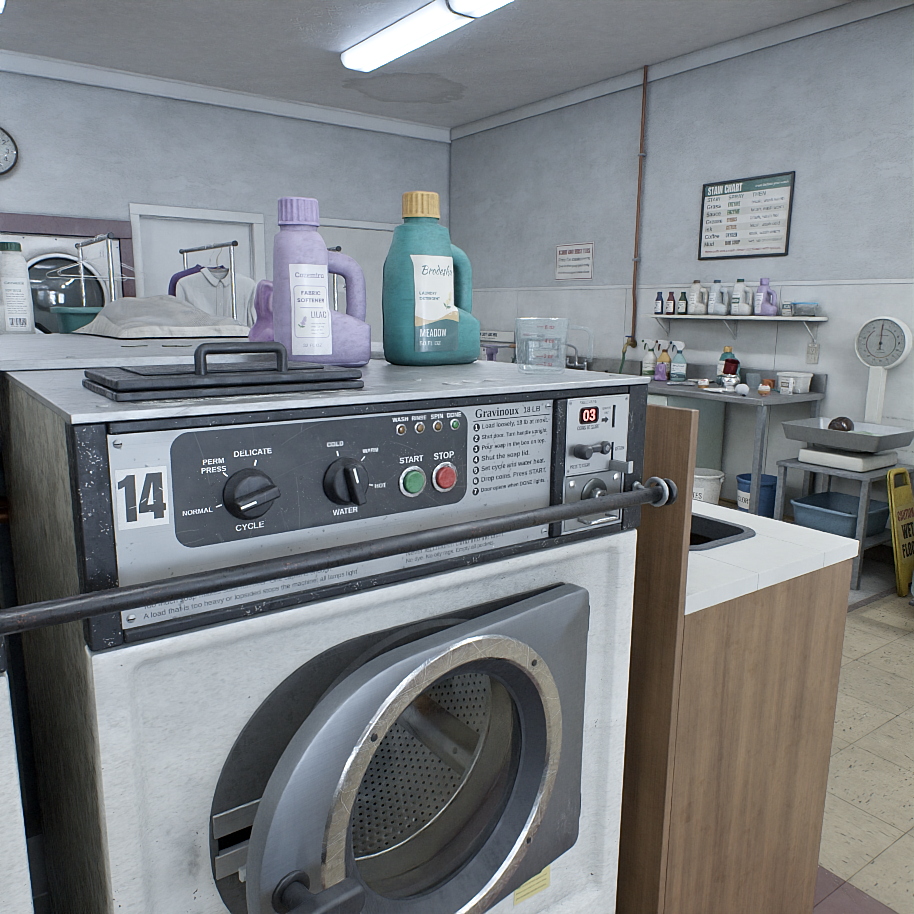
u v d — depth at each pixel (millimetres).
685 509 1104
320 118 6290
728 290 4849
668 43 4721
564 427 888
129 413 605
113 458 613
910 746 2440
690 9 4184
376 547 713
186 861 717
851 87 4112
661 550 1147
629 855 1270
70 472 607
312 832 684
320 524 731
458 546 835
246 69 5330
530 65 5176
